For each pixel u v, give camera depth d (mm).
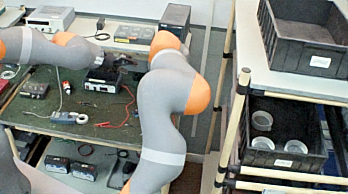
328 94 933
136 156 2267
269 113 1429
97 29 1797
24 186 1444
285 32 1207
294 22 1287
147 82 999
